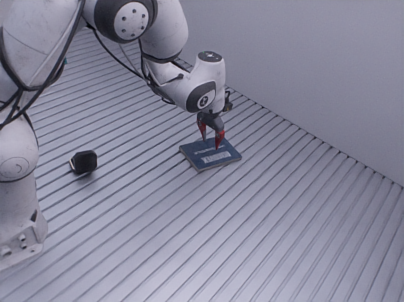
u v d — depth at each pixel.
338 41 1.334
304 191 1.291
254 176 1.288
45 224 0.952
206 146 1.332
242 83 1.663
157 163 1.235
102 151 1.224
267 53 1.524
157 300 0.883
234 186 1.247
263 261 1.044
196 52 1.745
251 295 0.944
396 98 1.298
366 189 1.363
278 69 1.526
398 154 1.378
